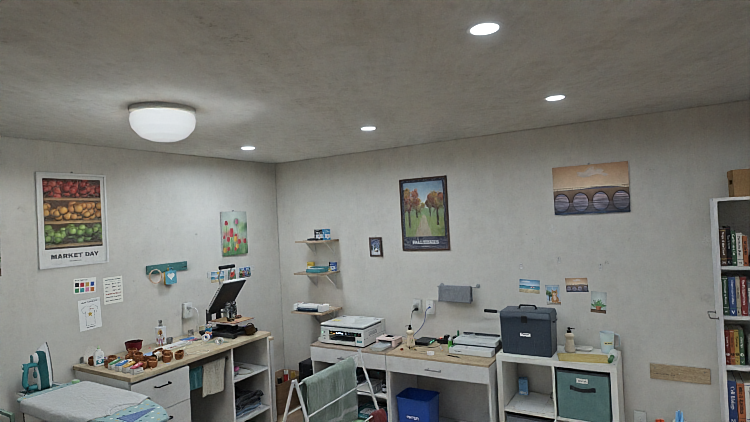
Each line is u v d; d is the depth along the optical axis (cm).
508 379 350.3
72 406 254.8
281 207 493.9
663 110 317.7
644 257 327.3
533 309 341.7
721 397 297.6
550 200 358.0
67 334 318.5
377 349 382.0
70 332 320.2
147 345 365.1
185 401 319.6
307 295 478.7
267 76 200.5
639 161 327.6
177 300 391.1
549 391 361.2
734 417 282.3
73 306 322.6
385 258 431.8
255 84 211.2
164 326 366.1
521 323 335.3
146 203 371.7
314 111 269.2
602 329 341.6
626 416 334.9
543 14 151.1
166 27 146.5
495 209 379.4
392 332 429.7
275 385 440.5
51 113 243.9
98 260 337.4
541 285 362.6
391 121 308.5
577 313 349.9
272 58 178.9
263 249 477.6
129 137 317.6
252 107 252.7
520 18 153.3
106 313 341.3
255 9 137.2
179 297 392.9
